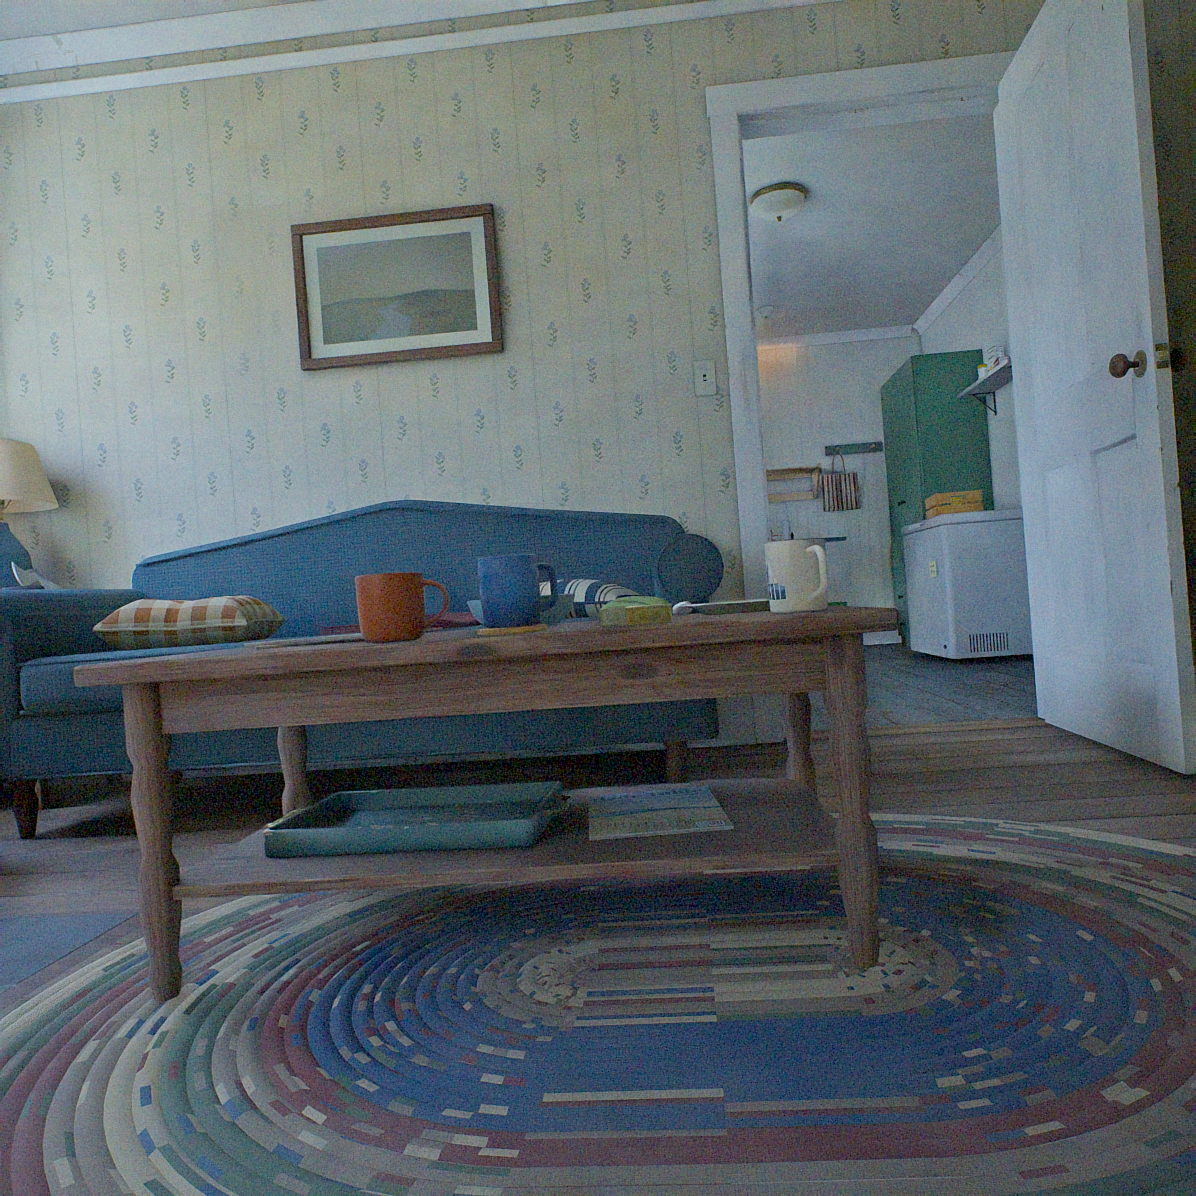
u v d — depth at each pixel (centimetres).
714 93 295.1
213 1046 106.4
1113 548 232.2
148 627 244.7
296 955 132.8
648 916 139.1
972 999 103.6
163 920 119.3
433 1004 112.9
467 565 283.4
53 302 315.0
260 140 309.1
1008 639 503.1
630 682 116.5
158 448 312.1
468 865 120.3
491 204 300.0
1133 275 210.0
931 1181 72.7
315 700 119.1
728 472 296.8
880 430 739.5
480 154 303.1
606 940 129.8
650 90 298.6
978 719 311.8
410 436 305.1
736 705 295.4
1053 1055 91.1
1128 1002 100.9
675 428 298.1
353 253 305.3
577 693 117.0
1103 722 244.4
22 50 312.1
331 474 307.3
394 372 305.5
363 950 133.7
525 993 115.9
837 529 742.3
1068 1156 75.0
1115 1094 83.4
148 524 312.5
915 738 282.8
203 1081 97.6
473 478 303.5
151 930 119.0
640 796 152.2
